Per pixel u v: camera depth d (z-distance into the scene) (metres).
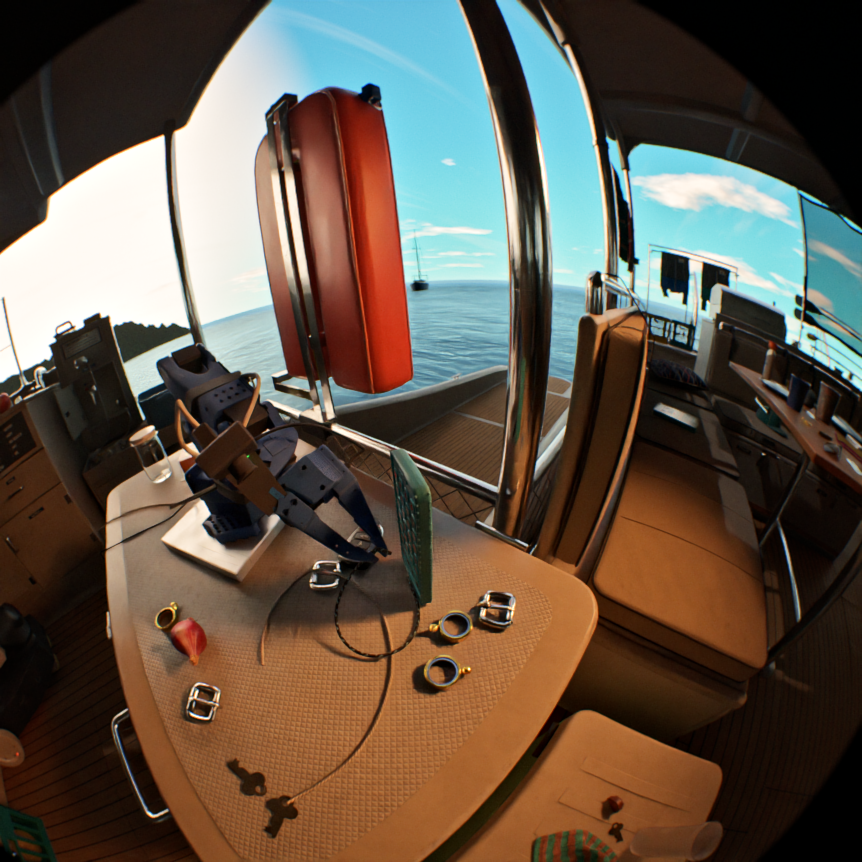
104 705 0.555
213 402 0.235
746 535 0.371
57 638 0.726
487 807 0.300
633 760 0.220
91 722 0.480
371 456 2.724
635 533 0.475
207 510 0.407
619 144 0.683
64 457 0.907
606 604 0.396
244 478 0.177
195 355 0.278
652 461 0.652
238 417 0.239
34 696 0.400
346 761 0.159
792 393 0.300
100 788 0.288
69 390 1.011
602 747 0.261
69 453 0.988
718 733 0.285
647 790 0.165
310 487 0.223
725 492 0.490
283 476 0.223
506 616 0.246
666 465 0.625
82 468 1.121
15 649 0.450
